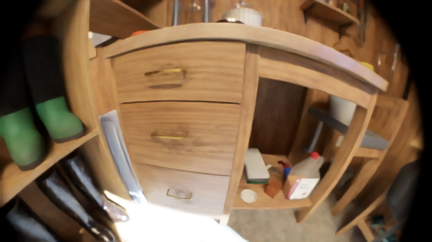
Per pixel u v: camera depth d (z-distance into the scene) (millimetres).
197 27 214
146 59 273
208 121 337
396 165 266
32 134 144
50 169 282
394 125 198
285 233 545
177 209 582
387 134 241
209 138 361
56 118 233
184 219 677
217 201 497
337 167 380
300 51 203
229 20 229
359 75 169
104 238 374
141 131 385
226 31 212
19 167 101
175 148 395
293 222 600
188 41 243
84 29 181
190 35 226
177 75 288
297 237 501
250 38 212
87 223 364
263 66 265
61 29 166
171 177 465
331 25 403
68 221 341
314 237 465
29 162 117
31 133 143
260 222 644
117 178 469
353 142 299
